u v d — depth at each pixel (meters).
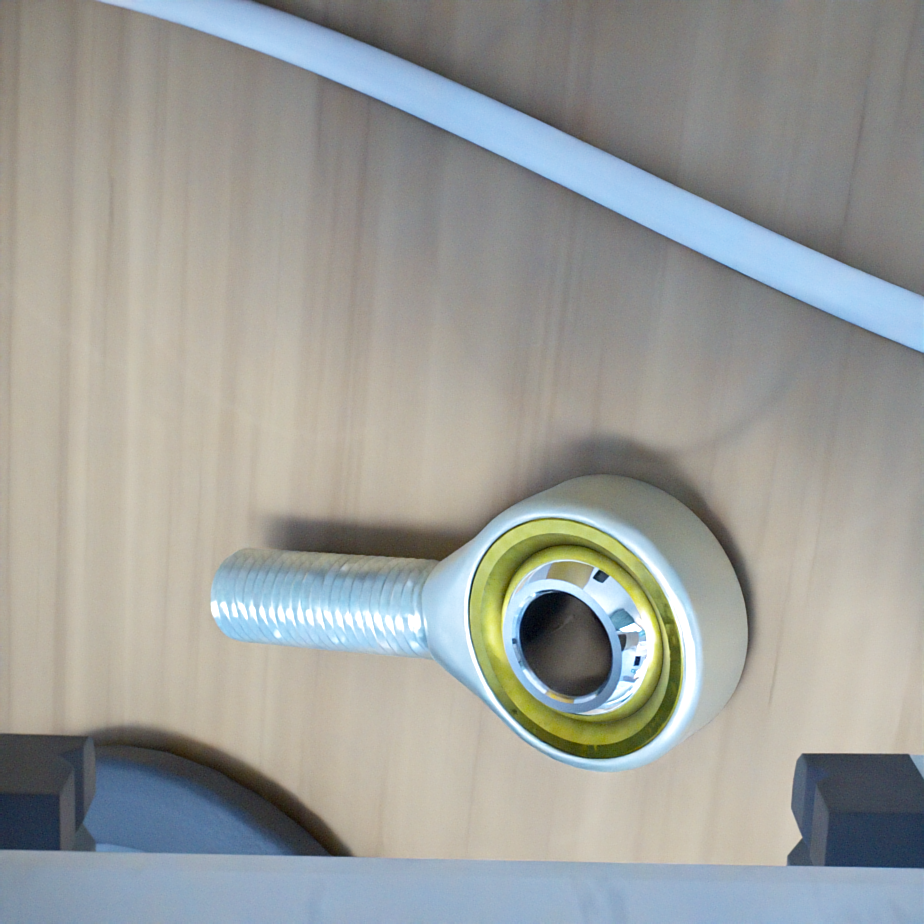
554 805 0.267
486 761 0.271
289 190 0.262
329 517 0.274
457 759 0.273
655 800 0.259
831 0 0.218
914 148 0.218
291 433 0.273
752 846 0.253
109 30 0.270
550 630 0.247
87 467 0.294
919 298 0.219
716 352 0.237
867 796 0.179
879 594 0.235
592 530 0.235
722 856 0.256
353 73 0.246
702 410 0.240
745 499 0.240
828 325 0.229
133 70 0.270
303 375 0.269
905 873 0.141
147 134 0.272
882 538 0.232
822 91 0.222
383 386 0.263
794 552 0.239
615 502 0.236
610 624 0.234
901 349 0.225
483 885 0.134
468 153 0.247
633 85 0.233
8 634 0.313
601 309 0.243
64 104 0.278
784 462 0.236
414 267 0.255
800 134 0.224
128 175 0.275
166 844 0.293
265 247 0.267
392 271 0.257
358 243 0.259
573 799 0.265
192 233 0.272
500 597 0.246
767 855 0.252
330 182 0.259
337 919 0.129
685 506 0.241
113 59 0.271
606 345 0.244
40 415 0.296
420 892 0.133
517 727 0.248
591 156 0.234
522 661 0.243
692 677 0.233
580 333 0.246
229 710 0.293
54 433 0.296
